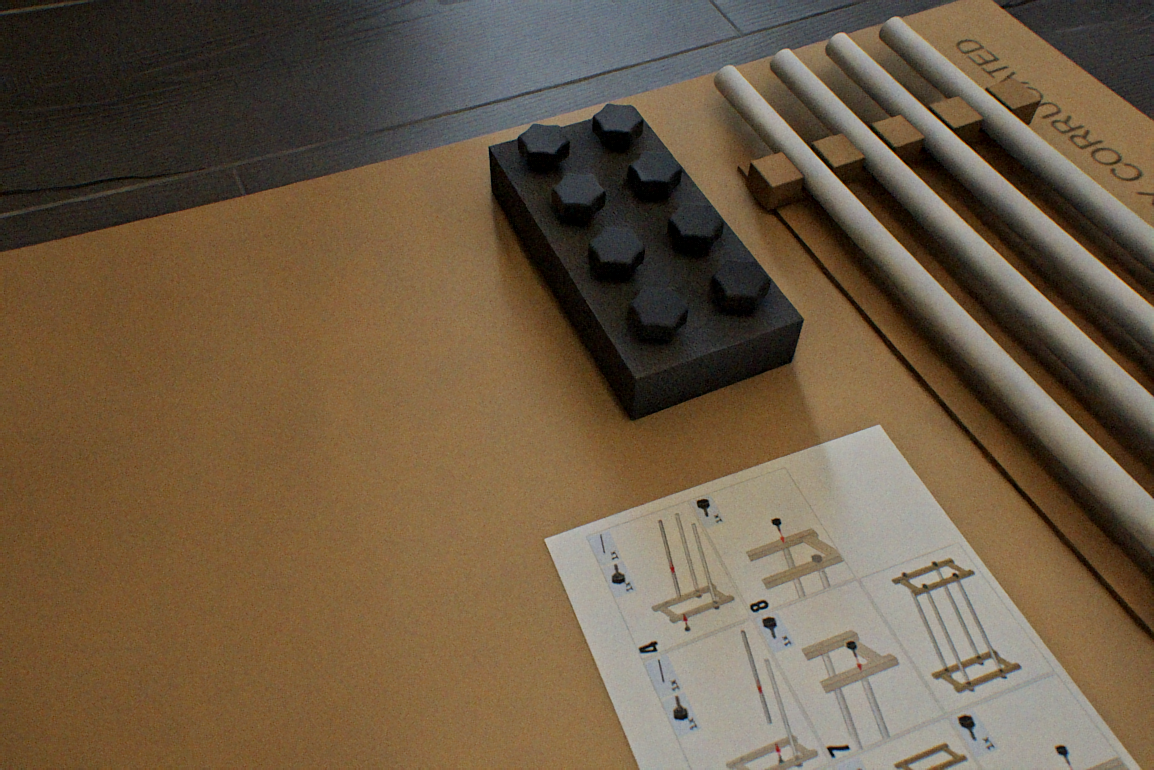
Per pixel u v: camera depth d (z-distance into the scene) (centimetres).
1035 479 46.0
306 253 54.3
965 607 42.3
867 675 40.3
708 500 45.1
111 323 50.7
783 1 72.2
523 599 41.9
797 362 50.5
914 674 40.5
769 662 40.5
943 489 46.0
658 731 38.7
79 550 43.0
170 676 39.7
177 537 43.4
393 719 38.8
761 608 41.9
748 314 48.0
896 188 55.8
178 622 41.0
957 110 60.1
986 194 55.6
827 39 69.4
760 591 42.4
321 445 46.5
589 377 49.4
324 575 42.4
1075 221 56.9
